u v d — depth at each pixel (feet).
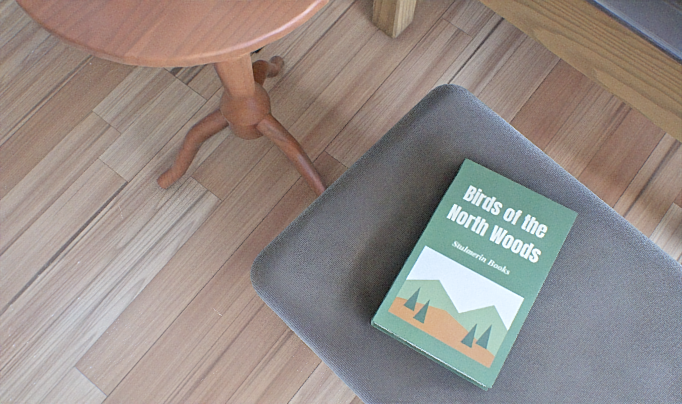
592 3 2.238
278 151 3.297
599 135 3.313
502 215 2.090
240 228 3.168
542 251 2.040
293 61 3.462
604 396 1.978
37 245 3.148
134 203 3.213
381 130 3.330
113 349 2.987
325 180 3.245
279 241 2.178
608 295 2.072
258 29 1.549
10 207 3.211
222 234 3.159
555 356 2.009
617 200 3.201
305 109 3.371
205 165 3.275
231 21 1.557
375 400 2.023
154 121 3.355
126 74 3.444
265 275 2.132
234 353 2.978
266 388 2.927
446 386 1.993
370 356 2.033
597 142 3.300
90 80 3.434
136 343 2.995
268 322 3.022
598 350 2.017
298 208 3.199
